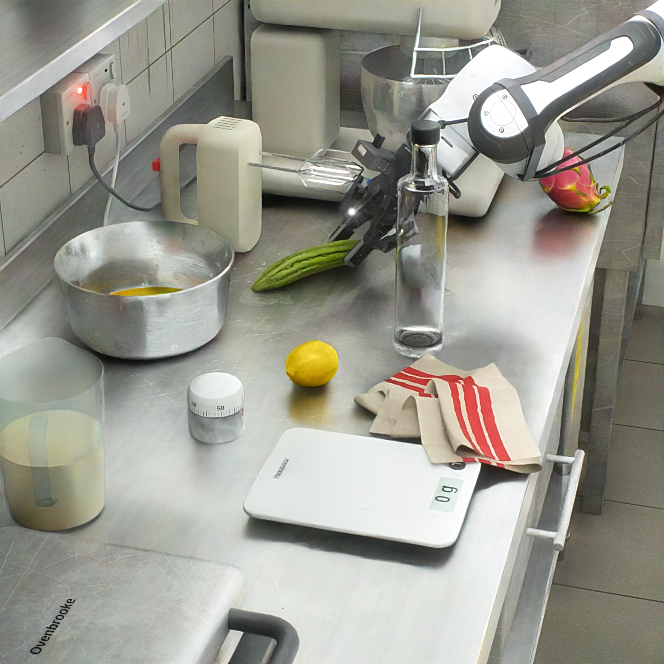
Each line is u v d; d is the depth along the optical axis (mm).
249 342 1819
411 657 1306
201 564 1241
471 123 1850
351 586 1395
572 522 2917
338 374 1749
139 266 1912
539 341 1823
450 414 1600
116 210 2150
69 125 1935
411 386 1717
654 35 1816
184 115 2374
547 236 2098
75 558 1248
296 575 1409
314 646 1319
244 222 2011
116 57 2138
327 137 2219
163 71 2325
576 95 1815
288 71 2158
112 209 2135
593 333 3223
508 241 2083
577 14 2473
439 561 1429
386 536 1437
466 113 1932
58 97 1905
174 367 1763
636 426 3234
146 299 1708
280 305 1907
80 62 1380
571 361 2592
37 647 1147
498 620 1549
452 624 1346
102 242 1879
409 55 2122
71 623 1173
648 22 1832
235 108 2567
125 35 2160
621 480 3048
